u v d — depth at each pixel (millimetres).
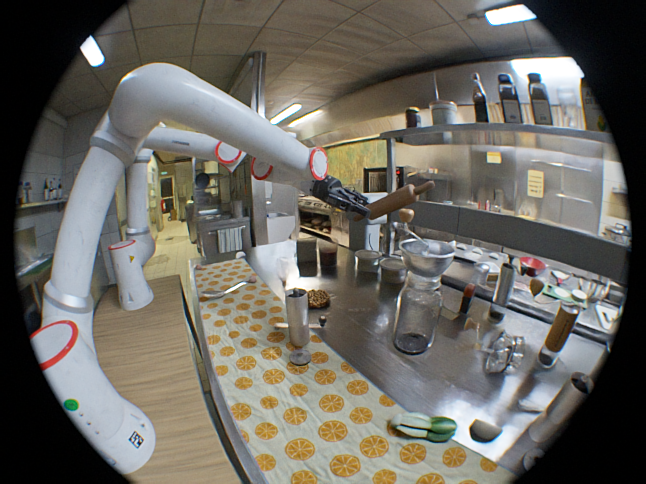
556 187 1527
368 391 345
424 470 163
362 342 490
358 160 4506
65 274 169
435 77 1728
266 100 3415
